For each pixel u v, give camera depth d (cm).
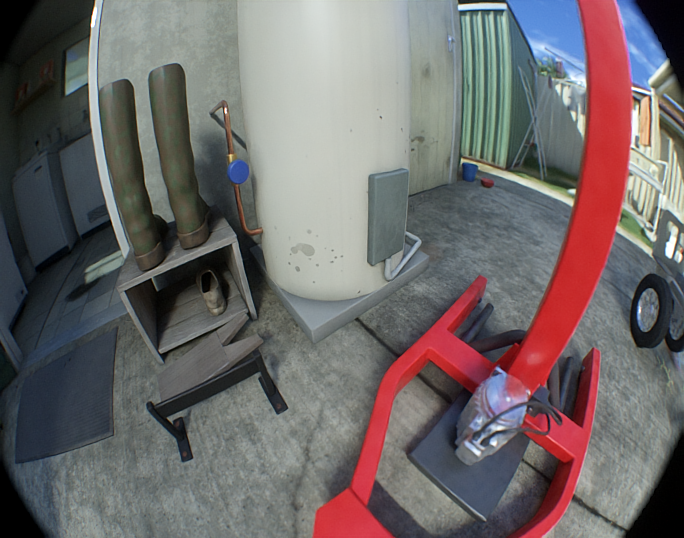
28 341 39.3
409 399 44.0
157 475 27.2
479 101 229.6
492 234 100.8
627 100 6.0
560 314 20.9
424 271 80.0
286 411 43.3
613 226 12.6
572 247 18.1
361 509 21.7
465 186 167.1
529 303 61.4
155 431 35.1
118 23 28.1
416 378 47.9
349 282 60.7
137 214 37.0
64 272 92.9
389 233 57.2
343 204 50.9
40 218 85.0
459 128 152.8
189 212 45.2
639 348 28.7
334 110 41.5
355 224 53.6
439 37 106.5
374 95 41.7
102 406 34.8
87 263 100.2
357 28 34.0
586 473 16.0
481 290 59.2
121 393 40.3
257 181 56.0
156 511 20.9
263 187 54.6
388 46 38.1
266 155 49.4
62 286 79.2
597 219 14.4
